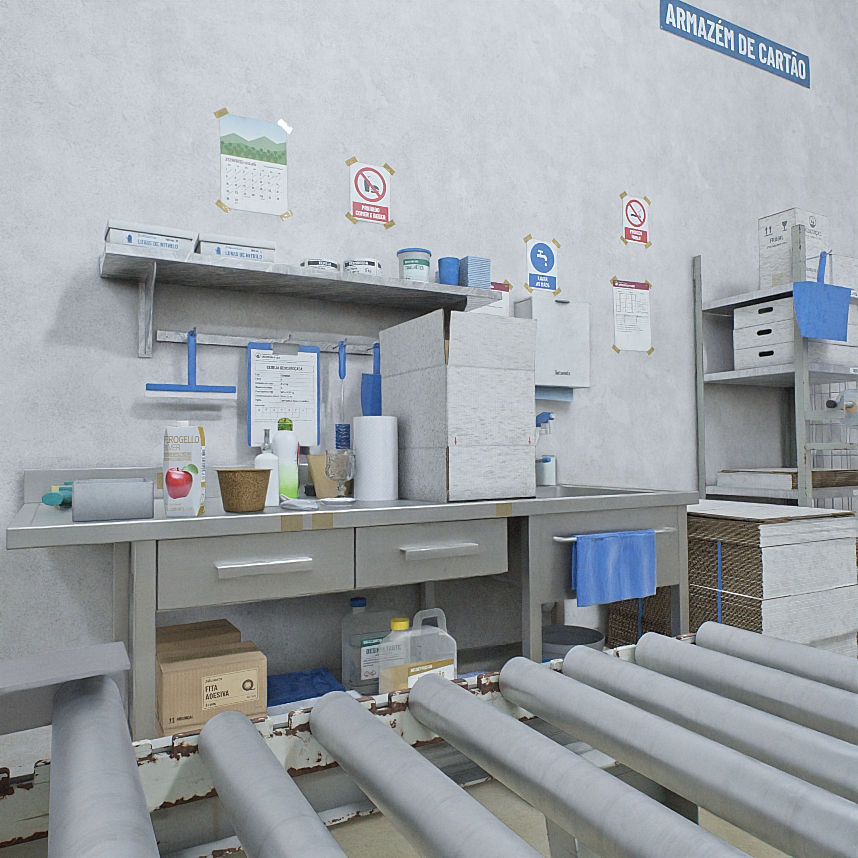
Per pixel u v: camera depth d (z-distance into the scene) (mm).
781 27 3476
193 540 1401
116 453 1940
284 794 372
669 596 2407
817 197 3578
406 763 408
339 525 1514
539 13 2725
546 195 2713
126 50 1986
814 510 2344
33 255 1857
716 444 3145
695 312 3075
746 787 390
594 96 2852
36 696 442
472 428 1776
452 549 1655
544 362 2532
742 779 395
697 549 2312
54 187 1887
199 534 1371
